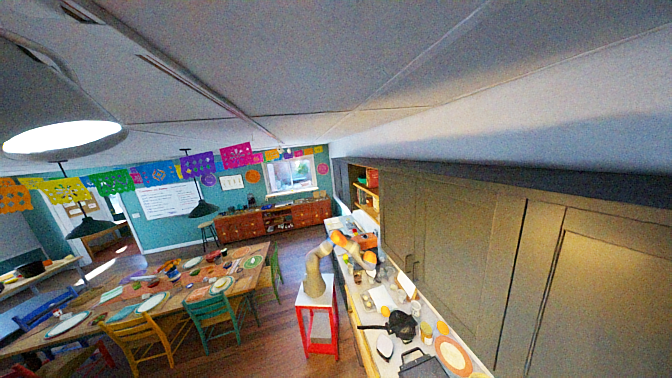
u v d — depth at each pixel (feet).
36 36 0.693
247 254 8.093
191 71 1.079
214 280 6.501
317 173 15.464
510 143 2.139
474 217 1.837
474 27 0.951
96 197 15.211
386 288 4.850
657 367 0.933
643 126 1.307
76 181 3.518
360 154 7.441
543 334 1.401
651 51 1.239
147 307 5.587
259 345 5.981
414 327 3.662
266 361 5.490
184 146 5.186
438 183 2.235
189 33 0.766
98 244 14.856
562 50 1.374
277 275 9.375
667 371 0.907
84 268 12.286
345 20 0.792
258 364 5.434
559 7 0.865
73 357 5.080
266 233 14.056
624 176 1.330
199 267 7.491
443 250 2.345
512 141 2.116
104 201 15.734
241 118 2.248
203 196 13.559
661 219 0.839
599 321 1.106
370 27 0.858
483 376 2.744
